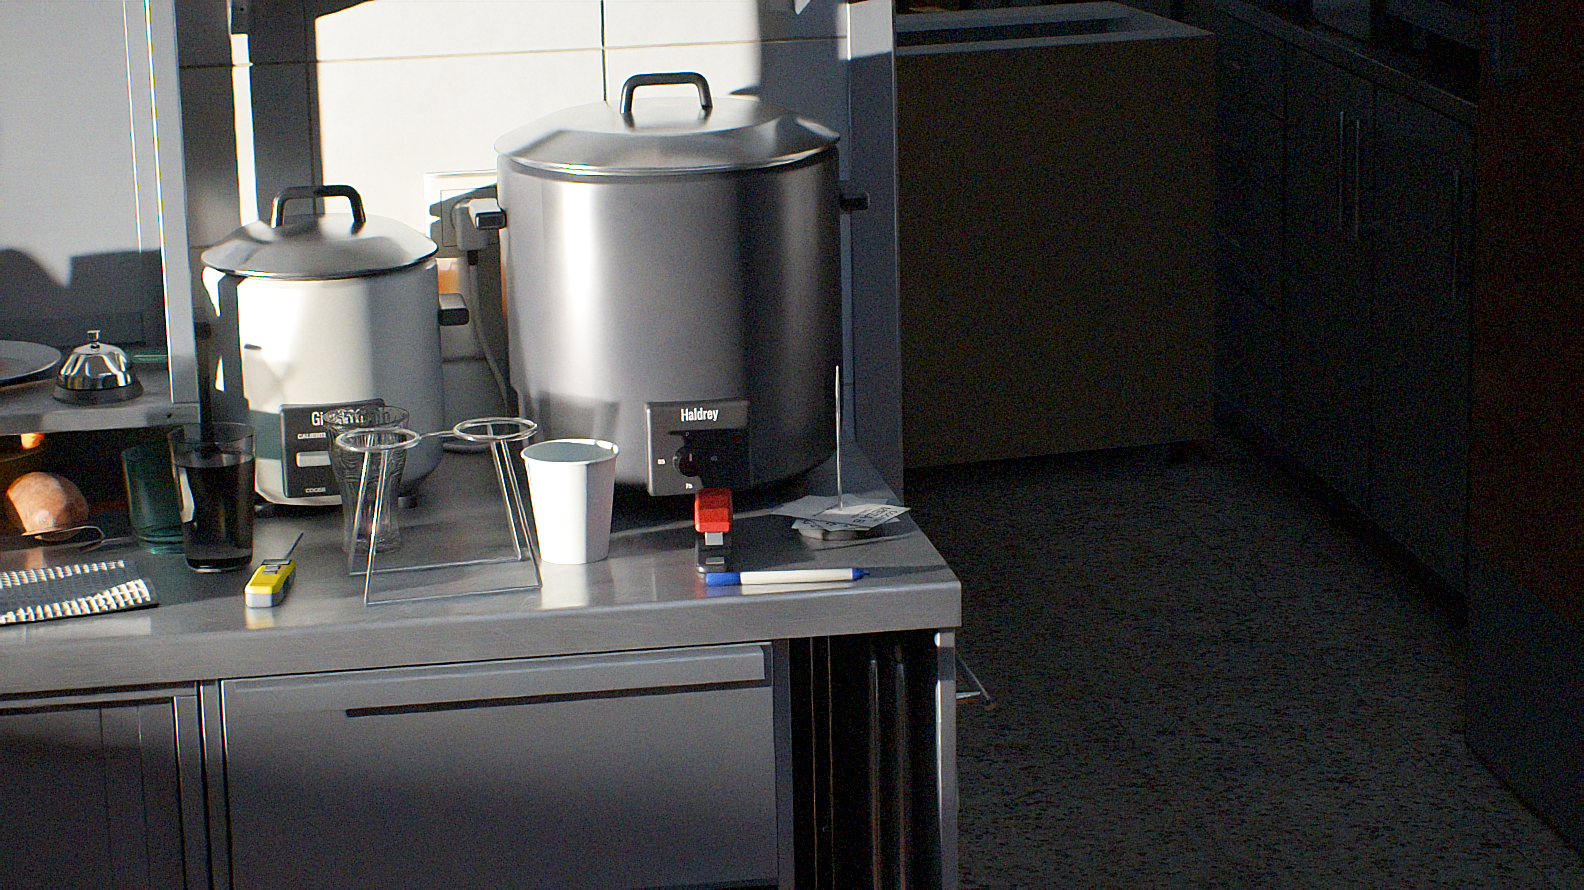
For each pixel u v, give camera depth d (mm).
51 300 3747
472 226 3781
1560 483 5160
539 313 3539
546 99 3811
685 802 3328
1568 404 5111
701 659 3274
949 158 7012
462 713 3275
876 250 3897
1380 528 6671
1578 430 5080
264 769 3257
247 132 3770
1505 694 5432
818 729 3838
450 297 3652
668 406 3493
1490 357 5411
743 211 3480
